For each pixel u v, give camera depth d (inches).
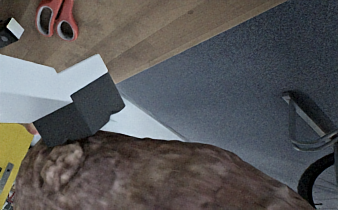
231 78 53.25
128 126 94.24
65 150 2.33
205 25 11.41
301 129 59.64
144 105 76.43
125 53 15.11
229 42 45.60
